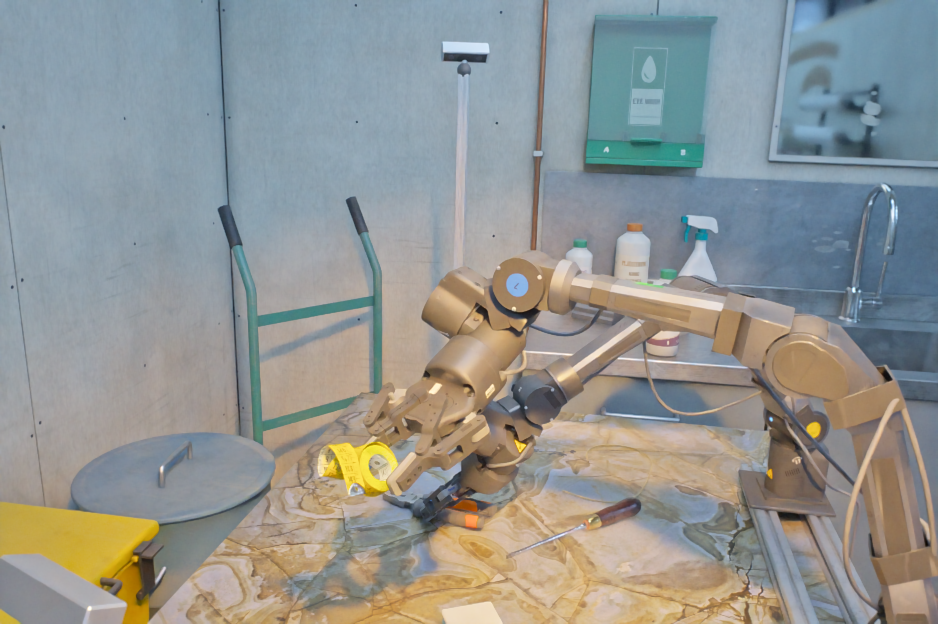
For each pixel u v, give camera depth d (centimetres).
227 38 221.5
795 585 101.0
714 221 199.9
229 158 230.4
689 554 112.7
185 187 208.5
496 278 78.6
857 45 194.5
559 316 203.4
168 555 144.8
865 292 209.5
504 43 209.7
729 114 205.0
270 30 219.0
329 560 108.8
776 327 67.1
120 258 181.4
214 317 230.3
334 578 104.7
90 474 158.0
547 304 77.7
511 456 107.1
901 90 195.4
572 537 116.5
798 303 212.3
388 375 239.7
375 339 216.6
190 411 219.6
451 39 211.7
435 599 100.8
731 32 200.0
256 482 156.3
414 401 76.8
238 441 175.2
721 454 146.4
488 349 78.2
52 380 160.5
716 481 135.5
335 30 216.1
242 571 105.6
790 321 68.6
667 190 212.0
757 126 204.6
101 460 163.7
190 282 214.7
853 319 205.3
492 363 77.9
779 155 204.2
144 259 191.4
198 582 102.9
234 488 154.1
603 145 202.0
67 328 164.1
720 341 70.0
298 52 219.3
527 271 77.0
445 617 92.2
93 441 175.7
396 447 145.6
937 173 200.4
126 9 176.8
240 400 250.3
